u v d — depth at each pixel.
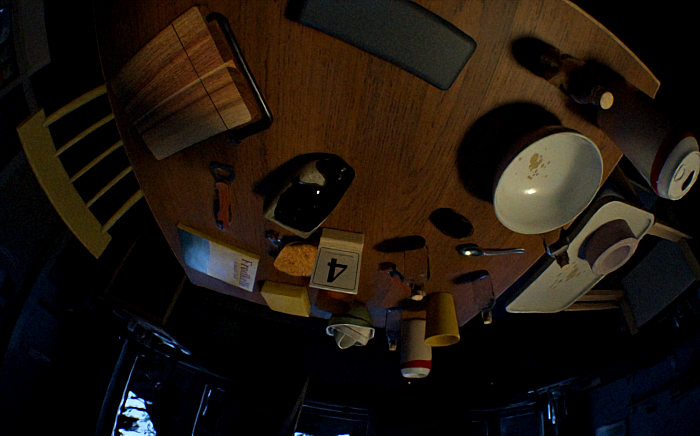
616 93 0.169
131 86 0.252
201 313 1.847
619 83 0.167
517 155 0.223
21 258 1.090
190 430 1.738
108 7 0.180
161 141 0.315
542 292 0.521
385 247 0.446
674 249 0.352
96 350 1.819
